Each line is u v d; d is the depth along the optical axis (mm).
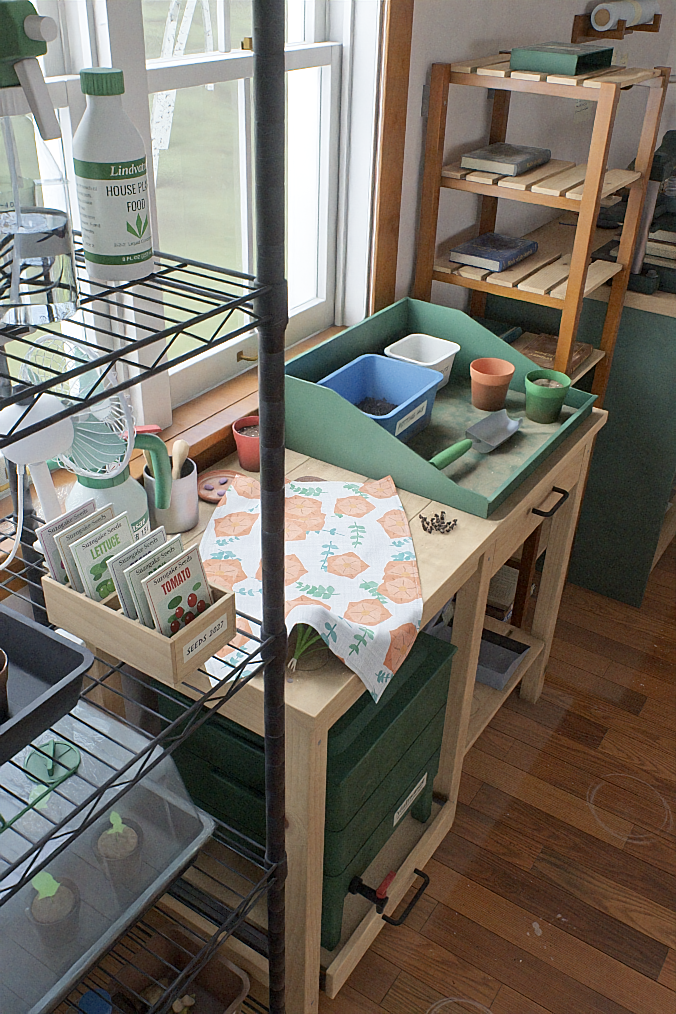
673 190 2298
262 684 1204
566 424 1772
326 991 1606
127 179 766
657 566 2845
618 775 2133
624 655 2489
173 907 1697
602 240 2635
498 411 1815
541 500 1773
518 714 2289
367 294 2019
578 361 2188
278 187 776
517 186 1941
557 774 2130
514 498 1617
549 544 2083
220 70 1525
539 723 2266
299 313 1954
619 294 2220
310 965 1504
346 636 1234
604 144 1778
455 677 1750
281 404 887
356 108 1831
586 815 2034
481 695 2049
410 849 1805
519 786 2097
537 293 2022
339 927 1614
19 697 937
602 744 2213
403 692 1539
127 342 1514
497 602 2538
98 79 732
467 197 2278
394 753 1538
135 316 1480
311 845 1334
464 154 2043
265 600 1013
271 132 750
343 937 1643
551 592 2139
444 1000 1672
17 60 629
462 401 1931
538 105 2458
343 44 1773
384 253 1987
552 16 2354
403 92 1844
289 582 1381
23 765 1113
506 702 2324
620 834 1993
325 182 1892
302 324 1977
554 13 2358
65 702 901
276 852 1241
